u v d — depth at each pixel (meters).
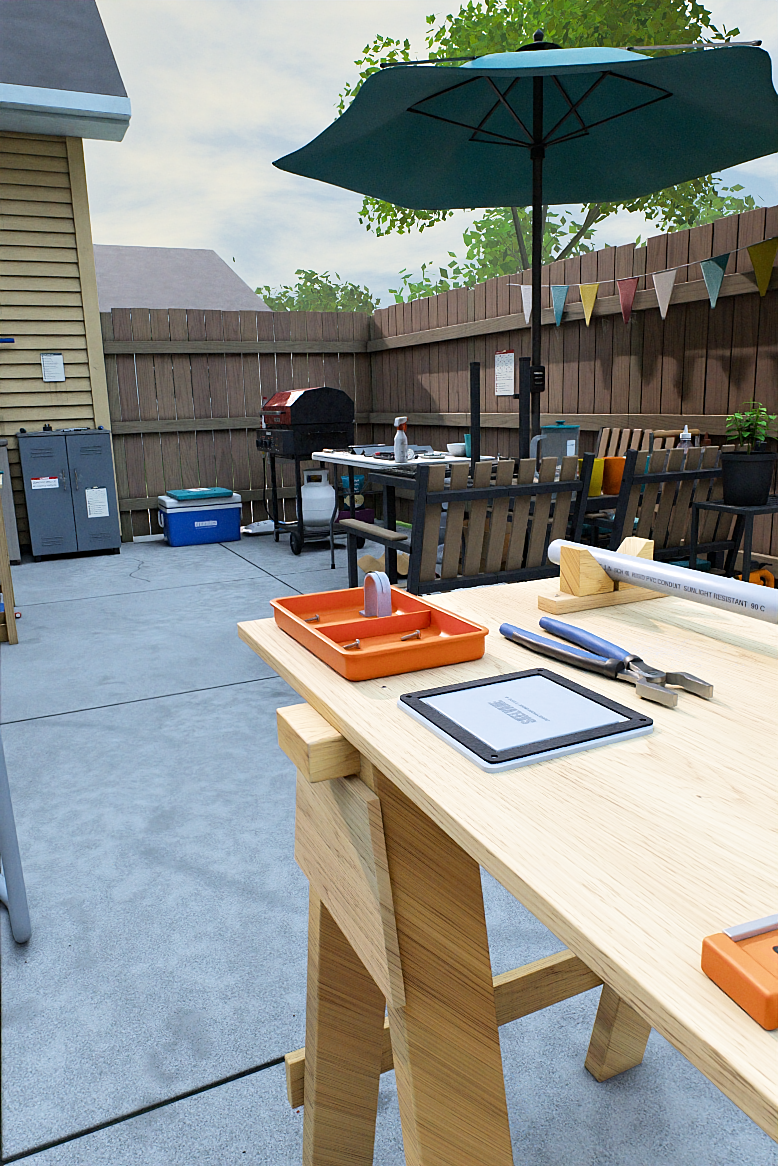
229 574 5.148
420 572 2.304
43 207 5.755
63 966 1.568
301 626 0.844
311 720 0.712
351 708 0.689
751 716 0.647
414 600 0.939
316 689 0.737
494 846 0.471
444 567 2.332
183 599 4.521
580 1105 1.227
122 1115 1.233
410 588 2.281
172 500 6.113
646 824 0.490
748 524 2.306
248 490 6.788
